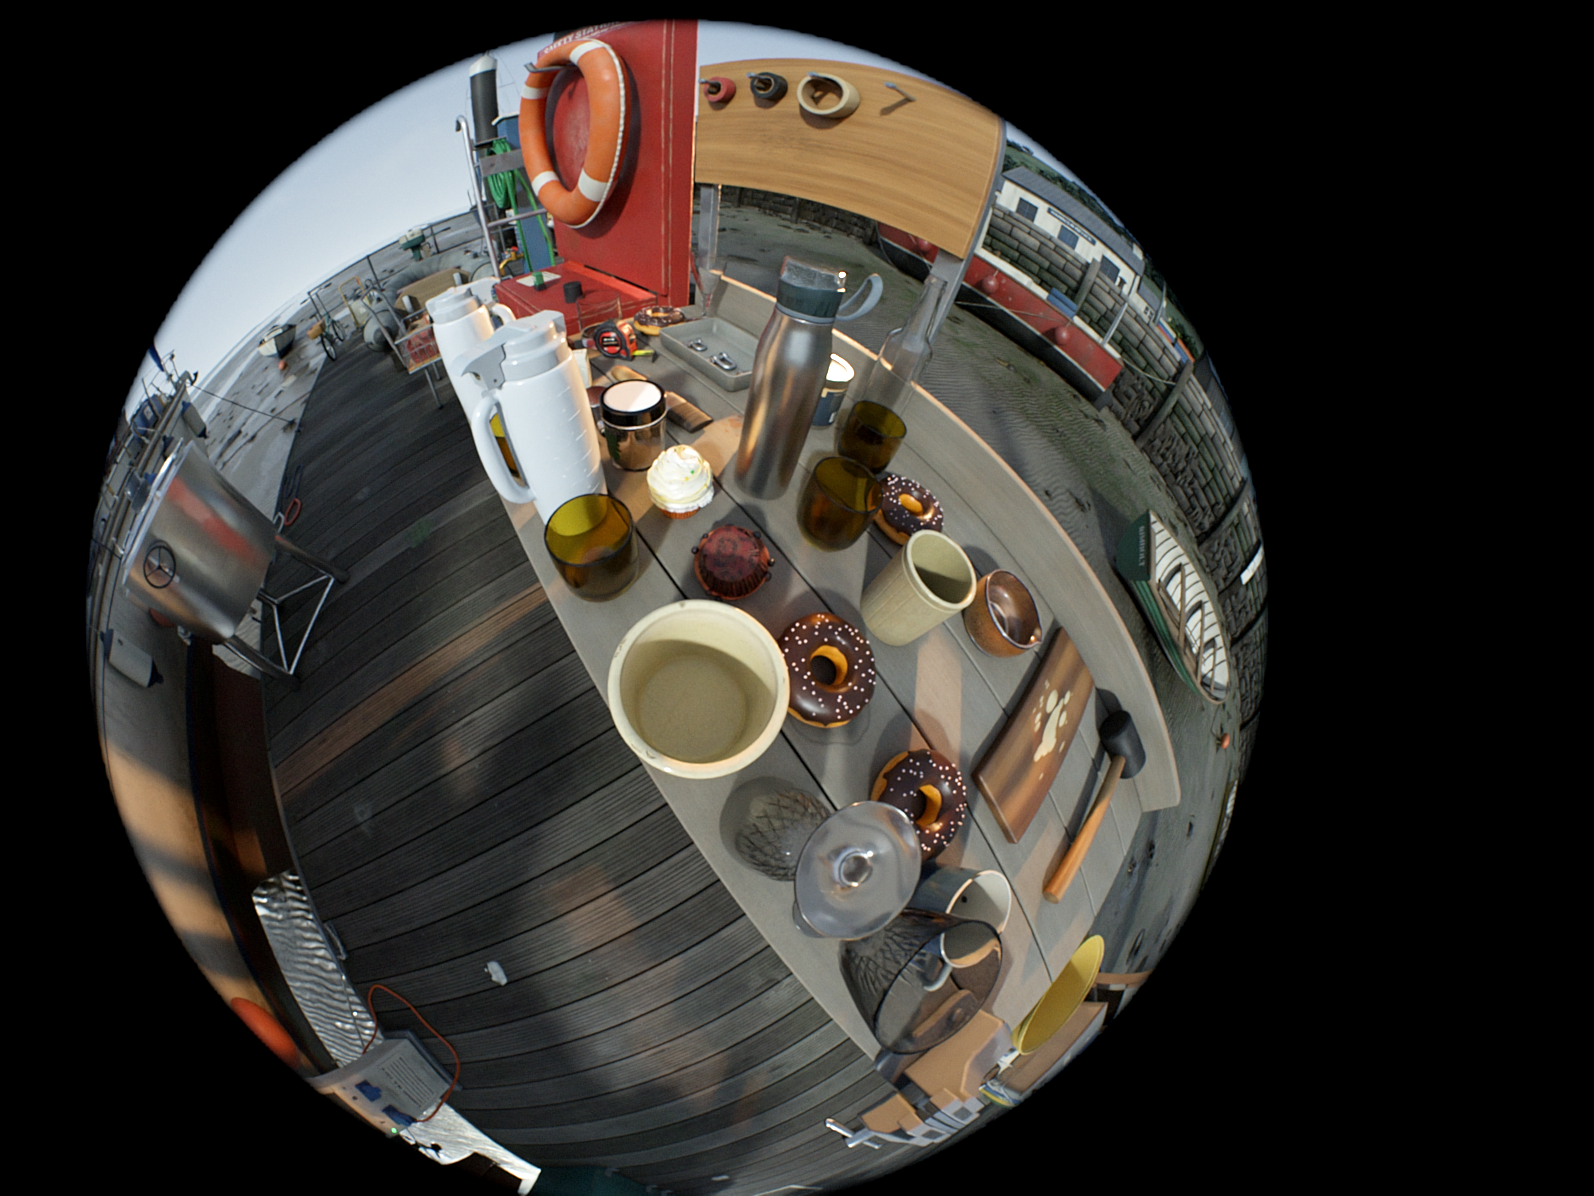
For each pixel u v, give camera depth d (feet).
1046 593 1.185
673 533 1.280
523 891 2.928
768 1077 1.929
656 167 1.270
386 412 6.222
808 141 0.678
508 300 2.686
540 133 1.310
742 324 1.992
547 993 2.433
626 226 1.918
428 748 3.479
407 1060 1.359
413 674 3.823
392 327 5.314
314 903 2.394
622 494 1.353
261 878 2.922
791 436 1.047
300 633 3.970
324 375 8.121
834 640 0.995
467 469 5.212
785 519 1.316
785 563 1.238
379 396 6.620
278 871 3.425
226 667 4.543
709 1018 2.371
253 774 4.108
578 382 0.809
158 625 1.796
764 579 1.104
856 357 1.493
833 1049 2.055
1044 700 0.970
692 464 1.100
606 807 3.341
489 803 3.289
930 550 0.979
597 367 1.769
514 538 4.621
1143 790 0.725
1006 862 0.784
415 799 3.223
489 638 4.042
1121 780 0.823
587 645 1.106
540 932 2.749
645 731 0.974
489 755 3.497
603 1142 1.262
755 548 1.004
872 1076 1.722
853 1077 1.770
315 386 7.802
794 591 1.195
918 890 0.709
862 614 1.154
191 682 2.642
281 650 3.613
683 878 3.064
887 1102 0.322
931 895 0.650
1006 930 0.668
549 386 0.739
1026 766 0.876
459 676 3.866
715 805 0.924
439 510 4.859
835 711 0.904
